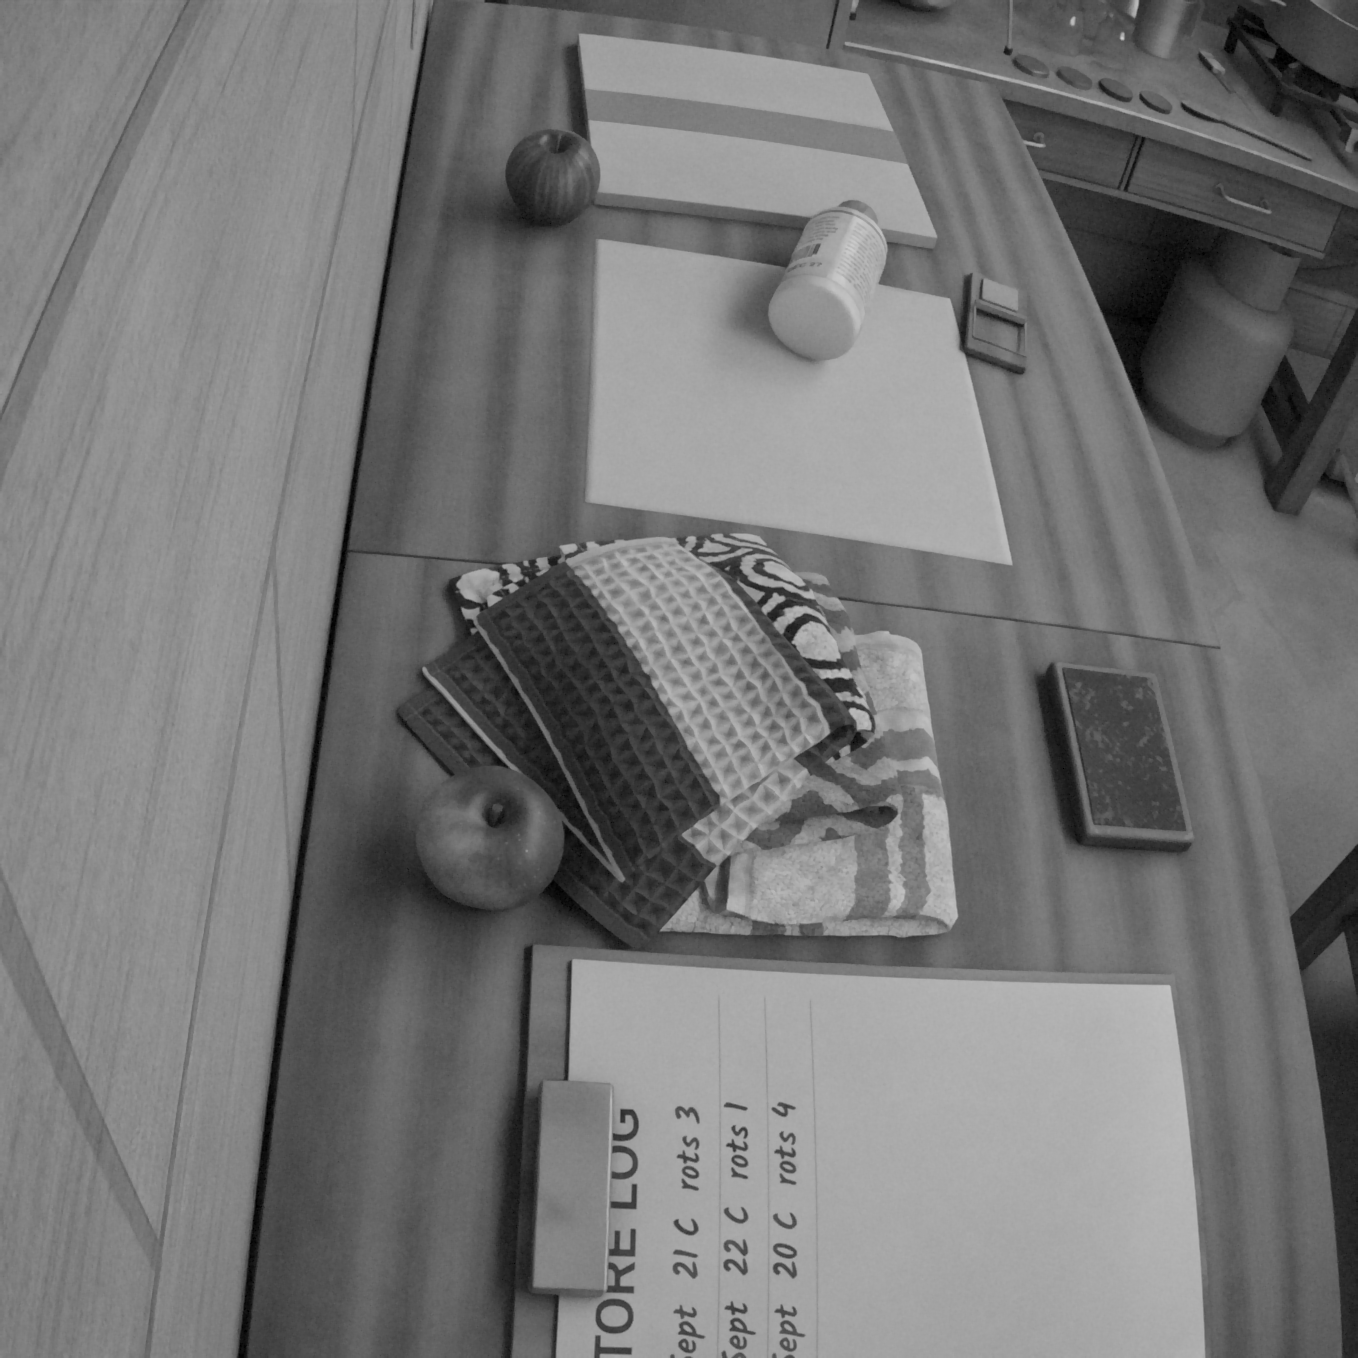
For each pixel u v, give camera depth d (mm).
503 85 1055
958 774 702
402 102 910
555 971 627
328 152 492
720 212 959
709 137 1008
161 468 266
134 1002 284
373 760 689
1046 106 2099
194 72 245
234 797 419
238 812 431
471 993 623
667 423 833
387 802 676
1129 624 769
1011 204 1020
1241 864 678
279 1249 552
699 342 879
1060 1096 595
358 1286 545
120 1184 277
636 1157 576
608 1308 538
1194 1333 526
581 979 623
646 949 639
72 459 200
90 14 172
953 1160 578
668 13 1595
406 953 632
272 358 408
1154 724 712
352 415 756
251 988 504
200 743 346
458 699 702
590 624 690
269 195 362
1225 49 2347
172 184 242
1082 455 850
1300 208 2179
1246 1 2361
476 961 632
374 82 659
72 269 186
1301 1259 549
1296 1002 631
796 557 779
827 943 644
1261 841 687
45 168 166
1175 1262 547
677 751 640
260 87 322
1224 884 671
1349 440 2913
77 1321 238
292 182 404
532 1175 572
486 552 767
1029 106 2142
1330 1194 568
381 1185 571
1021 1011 620
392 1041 608
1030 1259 550
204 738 352
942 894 639
